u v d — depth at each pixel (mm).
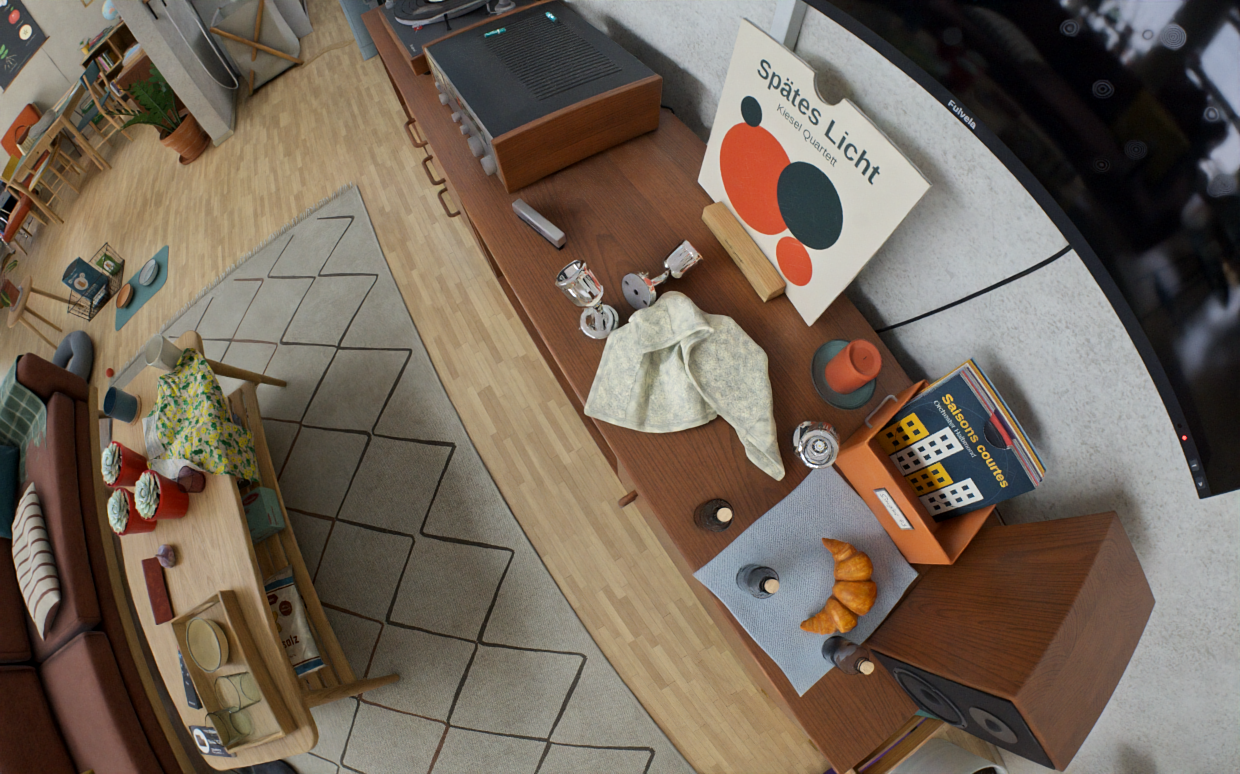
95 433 988
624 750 911
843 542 527
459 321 1343
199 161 1727
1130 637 213
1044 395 448
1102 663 211
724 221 688
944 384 461
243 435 859
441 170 990
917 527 470
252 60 1733
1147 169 175
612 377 622
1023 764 654
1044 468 395
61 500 682
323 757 837
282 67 1911
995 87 273
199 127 1862
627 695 971
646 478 581
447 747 895
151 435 748
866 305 728
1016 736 227
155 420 781
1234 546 161
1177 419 212
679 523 560
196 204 1599
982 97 292
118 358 1298
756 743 914
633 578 1090
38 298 1468
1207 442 177
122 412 733
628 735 928
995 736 264
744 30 465
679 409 594
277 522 923
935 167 461
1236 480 141
